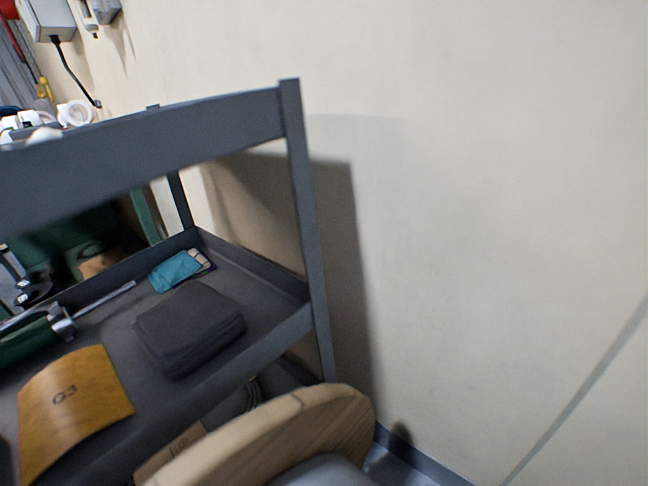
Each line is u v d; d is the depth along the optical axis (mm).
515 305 329
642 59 169
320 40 339
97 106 1180
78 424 336
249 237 711
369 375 632
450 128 292
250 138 300
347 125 378
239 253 636
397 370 553
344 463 405
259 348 409
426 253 389
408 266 421
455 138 293
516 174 267
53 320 481
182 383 414
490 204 300
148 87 738
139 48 675
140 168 229
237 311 479
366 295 514
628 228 217
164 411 317
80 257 1498
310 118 414
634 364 256
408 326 477
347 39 316
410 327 475
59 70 1550
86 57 1037
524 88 226
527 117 236
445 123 293
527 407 377
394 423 660
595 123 203
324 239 521
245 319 523
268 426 276
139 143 222
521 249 297
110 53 832
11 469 307
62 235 1586
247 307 550
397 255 425
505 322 349
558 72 204
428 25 253
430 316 434
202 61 519
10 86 2345
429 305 426
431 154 321
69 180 191
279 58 396
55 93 2065
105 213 1749
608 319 258
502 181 280
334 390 372
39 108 1345
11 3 1424
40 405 367
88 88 1219
